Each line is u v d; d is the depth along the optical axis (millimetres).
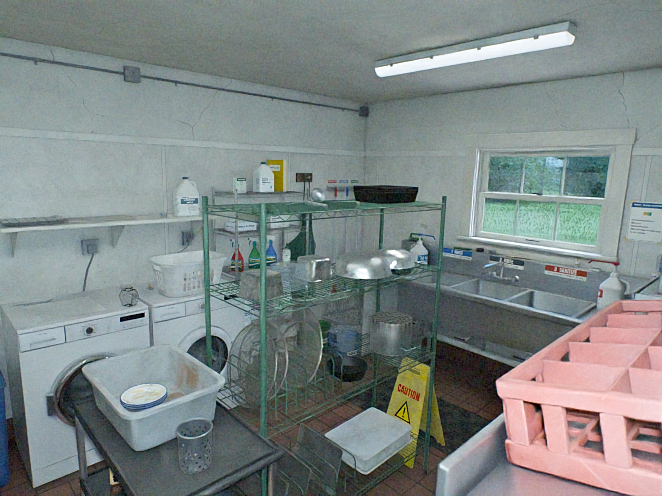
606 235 3226
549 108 3437
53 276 2949
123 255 3243
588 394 436
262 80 3685
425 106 4247
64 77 2828
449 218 4183
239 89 3700
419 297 3757
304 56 2860
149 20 2224
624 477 420
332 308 4753
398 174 4566
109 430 1647
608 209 3199
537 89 3487
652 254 3051
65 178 2914
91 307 2698
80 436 1820
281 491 1992
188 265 2910
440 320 3627
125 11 2102
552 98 3414
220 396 3240
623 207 3132
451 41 2450
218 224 3748
